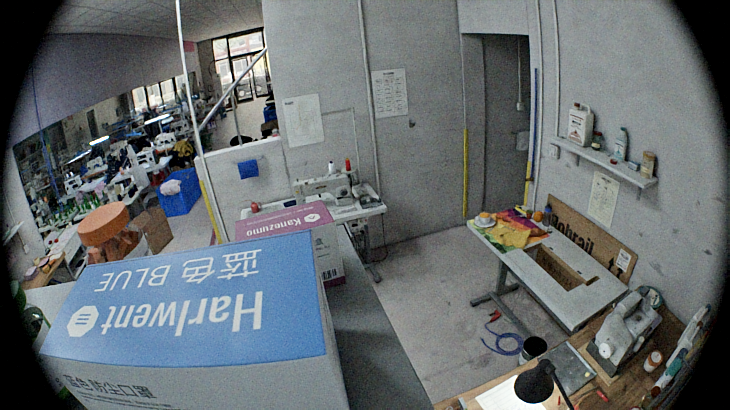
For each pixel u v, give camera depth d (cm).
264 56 1482.7
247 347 12.6
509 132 348.0
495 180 369.0
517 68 317.9
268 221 28.1
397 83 292.4
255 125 983.1
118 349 11.8
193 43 1258.4
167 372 11.4
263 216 29.0
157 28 643.1
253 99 1559.2
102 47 436.0
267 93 1571.1
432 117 316.0
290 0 236.0
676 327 106.3
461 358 221.0
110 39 467.2
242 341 12.9
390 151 318.9
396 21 267.5
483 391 115.1
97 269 18.0
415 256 339.5
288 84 267.2
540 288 170.8
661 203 125.8
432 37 282.0
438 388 200.6
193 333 13.2
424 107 309.5
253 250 19.2
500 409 105.3
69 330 12.2
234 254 19.0
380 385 20.0
